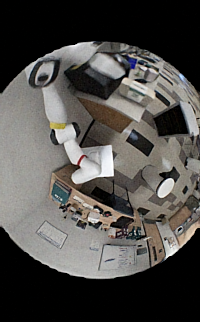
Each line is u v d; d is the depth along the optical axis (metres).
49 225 0.585
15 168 0.270
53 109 0.214
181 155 1.085
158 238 0.724
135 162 1.353
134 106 0.389
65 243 0.443
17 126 0.185
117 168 1.438
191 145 0.906
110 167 0.819
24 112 0.181
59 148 0.794
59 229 0.627
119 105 0.406
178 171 1.188
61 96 0.352
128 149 1.320
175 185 1.280
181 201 1.330
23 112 0.174
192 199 0.889
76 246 0.469
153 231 1.068
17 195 0.301
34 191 0.592
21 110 0.152
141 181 1.422
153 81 0.256
